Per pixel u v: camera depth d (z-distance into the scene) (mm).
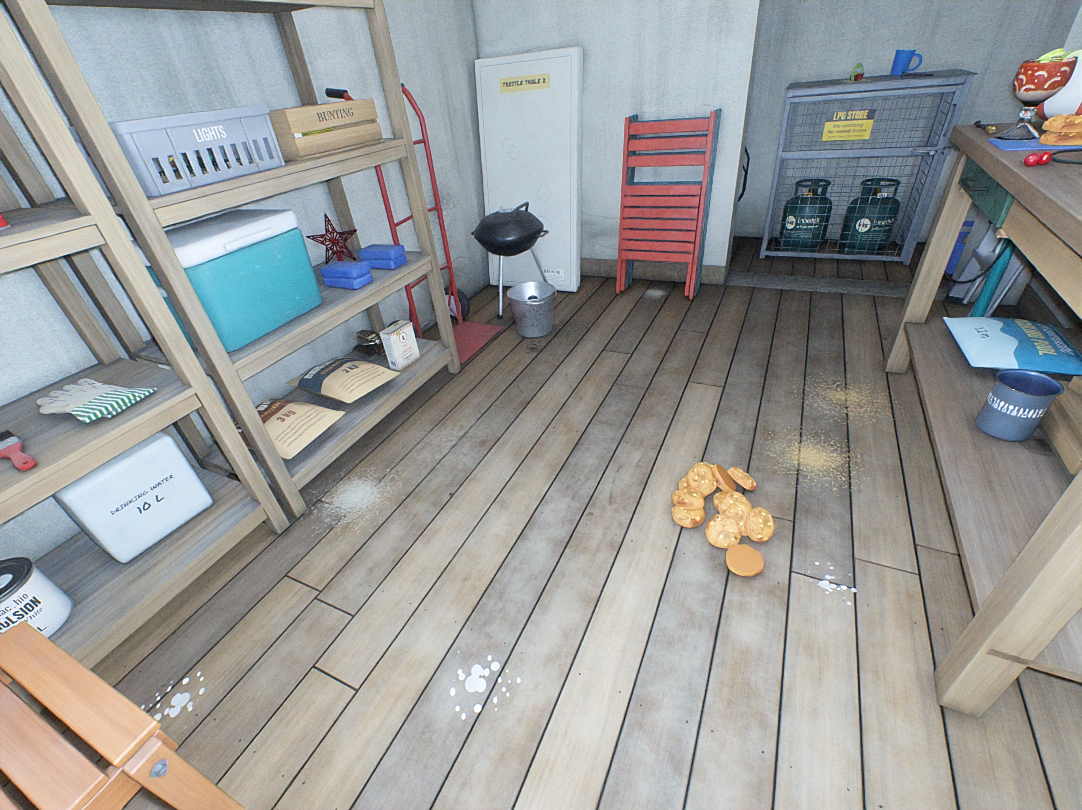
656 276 3003
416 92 2371
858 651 1097
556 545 1419
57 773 631
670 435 1779
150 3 1320
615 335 2465
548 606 1261
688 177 2630
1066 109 1276
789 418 1792
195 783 719
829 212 2997
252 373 1382
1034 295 2174
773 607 1200
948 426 1346
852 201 2943
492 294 3088
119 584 1276
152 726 670
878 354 2087
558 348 2412
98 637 1151
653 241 2709
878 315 2371
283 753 1038
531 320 2461
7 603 1085
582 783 944
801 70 2915
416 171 1820
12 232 919
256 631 1284
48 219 1005
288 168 1367
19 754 654
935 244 1678
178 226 1554
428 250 1966
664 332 2442
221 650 1249
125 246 1062
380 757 1015
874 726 975
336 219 2086
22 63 878
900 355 1916
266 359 1413
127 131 1052
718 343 2298
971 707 959
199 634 1293
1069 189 902
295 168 1386
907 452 1591
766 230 3020
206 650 1253
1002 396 1242
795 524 1399
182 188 1172
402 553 1450
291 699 1129
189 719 1115
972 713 967
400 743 1032
